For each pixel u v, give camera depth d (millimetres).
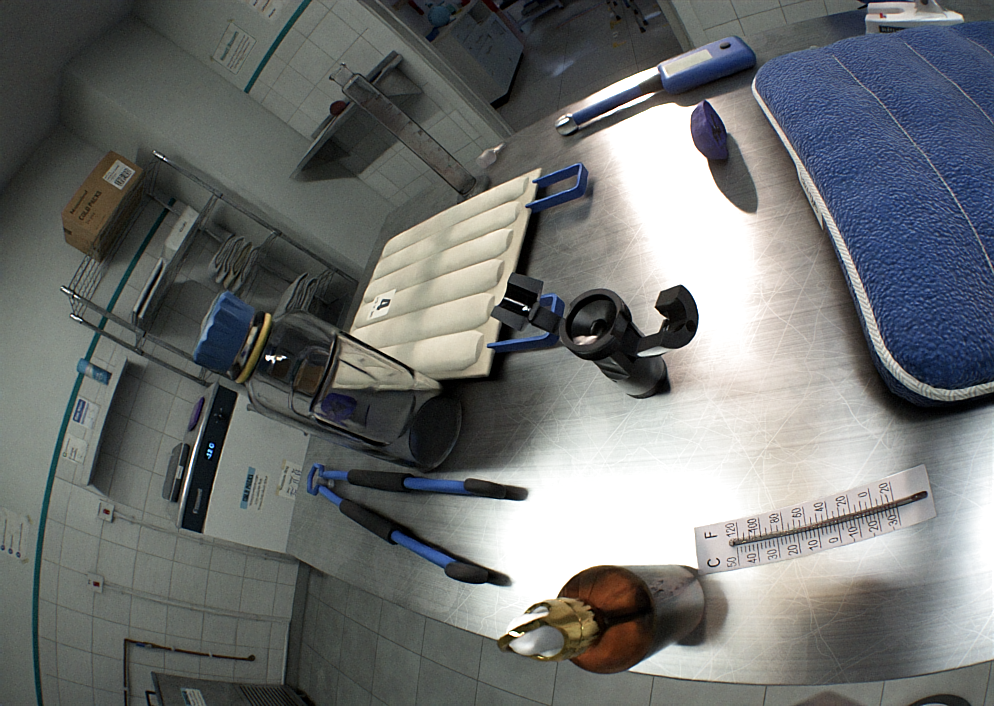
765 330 221
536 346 321
